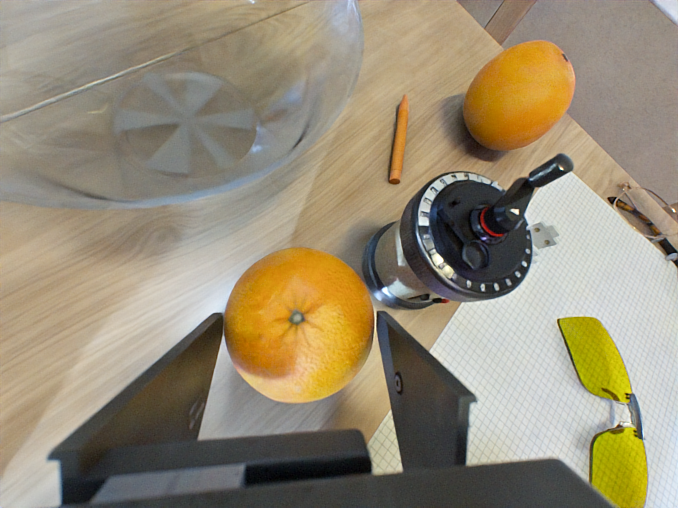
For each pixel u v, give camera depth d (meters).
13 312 0.142
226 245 0.175
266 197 0.190
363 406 0.168
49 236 0.155
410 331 0.187
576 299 0.226
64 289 0.150
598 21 1.060
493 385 0.190
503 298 0.211
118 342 0.149
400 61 0.254
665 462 0.204
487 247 0.111
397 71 0.250
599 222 0.256
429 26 0.277
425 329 0.190
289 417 0.157
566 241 0.241
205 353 0.102
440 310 0.197
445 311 0.197
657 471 0.201
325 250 0.189
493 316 0.205
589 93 1.204
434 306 0.196
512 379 0.195
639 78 1.075
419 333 0.188
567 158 0.097
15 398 0.134
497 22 0.368
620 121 1.189
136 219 0.167
